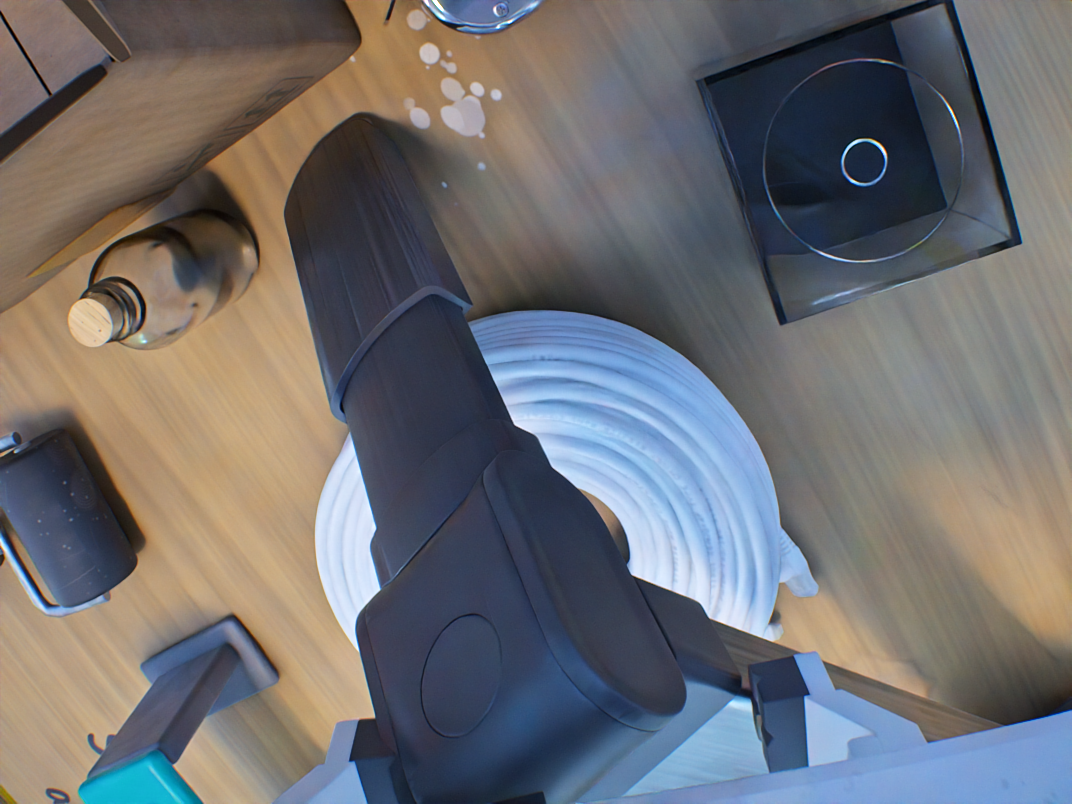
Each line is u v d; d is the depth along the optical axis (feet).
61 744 1.618
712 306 1.279
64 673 1.568
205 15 0.777
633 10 1.180
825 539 1.359
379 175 1.104
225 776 1.595
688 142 1.221
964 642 1.386
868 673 1.416
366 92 1.241
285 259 1.317
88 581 1.359
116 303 1.033
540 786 0.607
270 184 1.288
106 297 1.025
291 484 1.415
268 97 1.135
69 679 1.571
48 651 1.558
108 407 1.410
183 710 1.319
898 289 1.247
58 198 0.883
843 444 1.316
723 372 1.303
